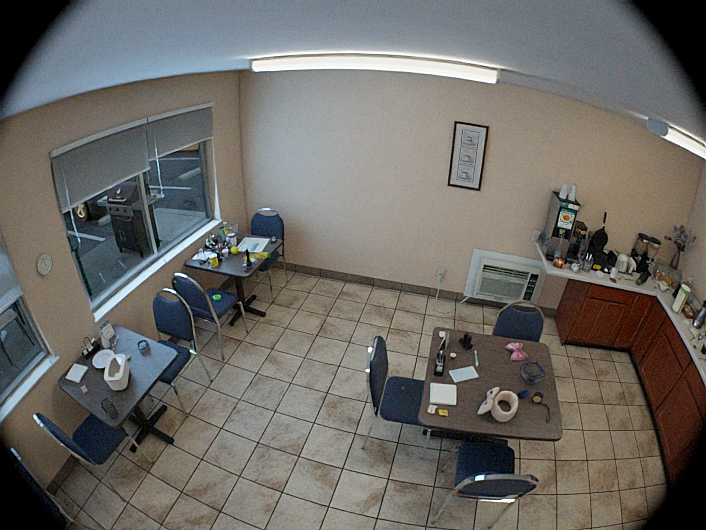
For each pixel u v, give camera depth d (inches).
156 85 89.28
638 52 12.07
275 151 146.98
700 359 67.36
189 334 98.53
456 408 72.78
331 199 151.72
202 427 95.41
